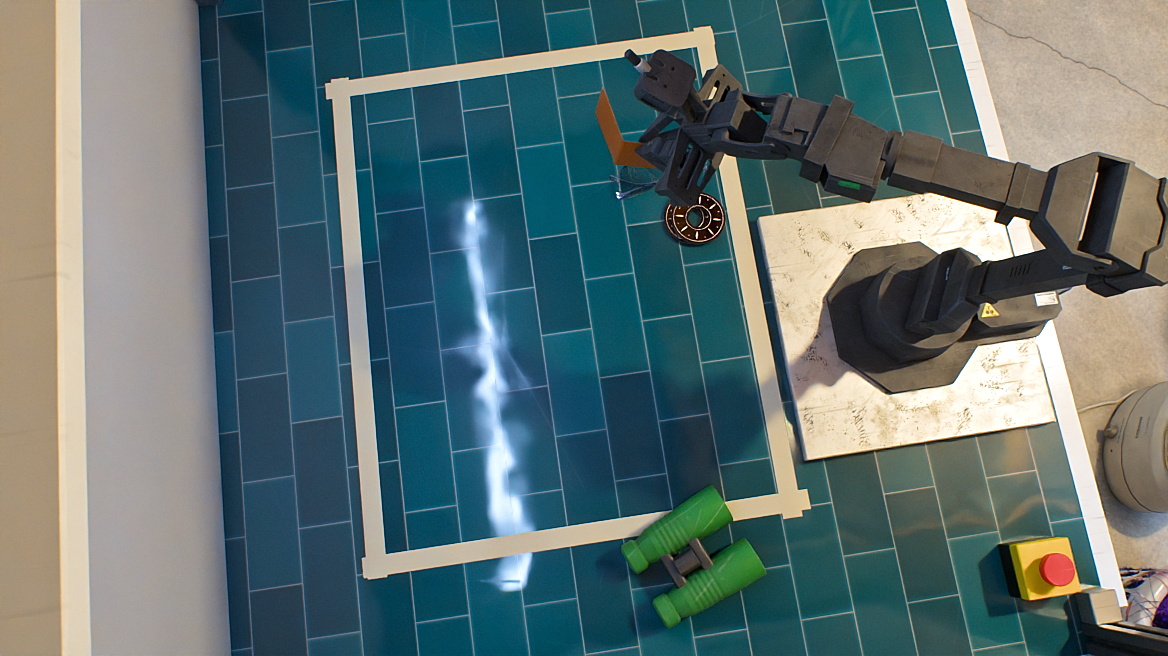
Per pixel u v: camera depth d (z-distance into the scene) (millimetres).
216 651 1044
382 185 1222
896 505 1125
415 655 1083
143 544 914
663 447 1141
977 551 1112
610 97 1252
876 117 1246
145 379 970
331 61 1264
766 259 1182
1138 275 721
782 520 1121
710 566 1067
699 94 863
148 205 1037
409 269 1195
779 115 780
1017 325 1121
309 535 1115
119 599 854
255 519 1120
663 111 816
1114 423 1976
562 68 1262
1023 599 1099
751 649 1086
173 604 958
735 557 1061
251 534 1116
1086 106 2193
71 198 333
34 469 303
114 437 889
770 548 1113
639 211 1214
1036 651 1085
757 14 1282
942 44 1272
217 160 1230
